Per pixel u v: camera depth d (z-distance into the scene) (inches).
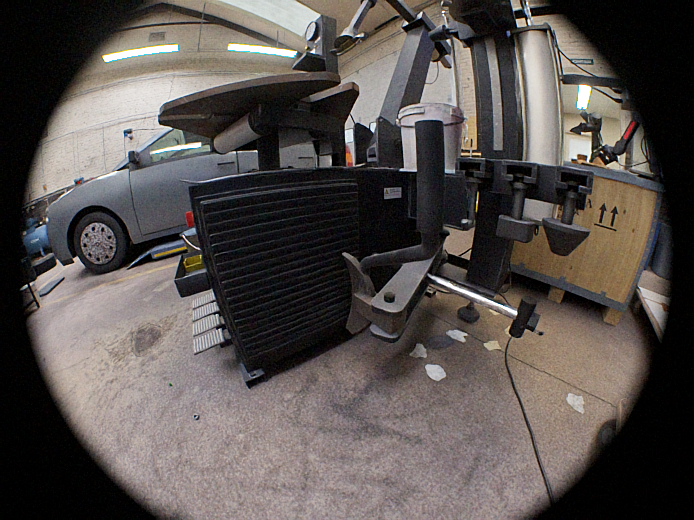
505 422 13.89
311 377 22.66
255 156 76.00
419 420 16.56
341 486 10.97
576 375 15.28
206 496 8.18
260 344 20.13
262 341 19.92
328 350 26.94
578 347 19.09
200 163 64.02
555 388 15.12
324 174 20.23
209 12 87.37
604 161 23.34
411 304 19.06
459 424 15.23
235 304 17.35
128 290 40.20
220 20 99.03
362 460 13.24
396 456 13.32
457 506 7.84
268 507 8.65
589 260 23.60
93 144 85.10
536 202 17.25
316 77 12.98
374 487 10.76
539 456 8.97
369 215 25.36
